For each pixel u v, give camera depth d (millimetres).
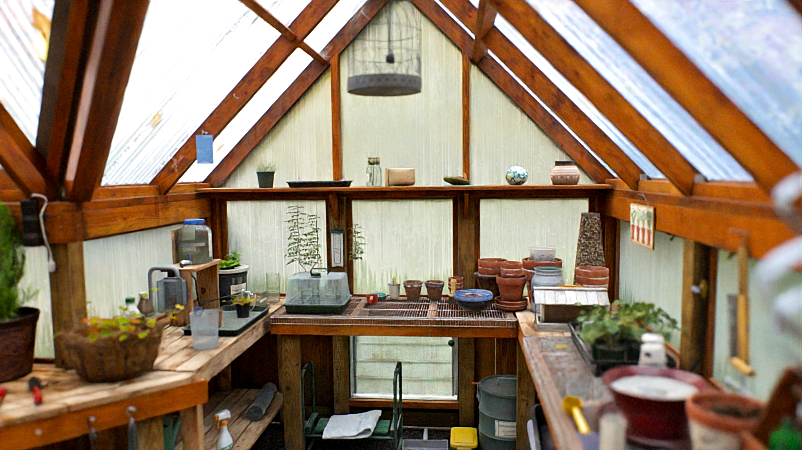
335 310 2880
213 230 3370
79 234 2191
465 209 3149
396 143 3288
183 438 2170
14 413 1754
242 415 3032
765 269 875
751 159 1373
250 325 2751
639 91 1830
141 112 2240
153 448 2044
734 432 1228
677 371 1621
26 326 2055
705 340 1956
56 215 2094
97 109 1791
